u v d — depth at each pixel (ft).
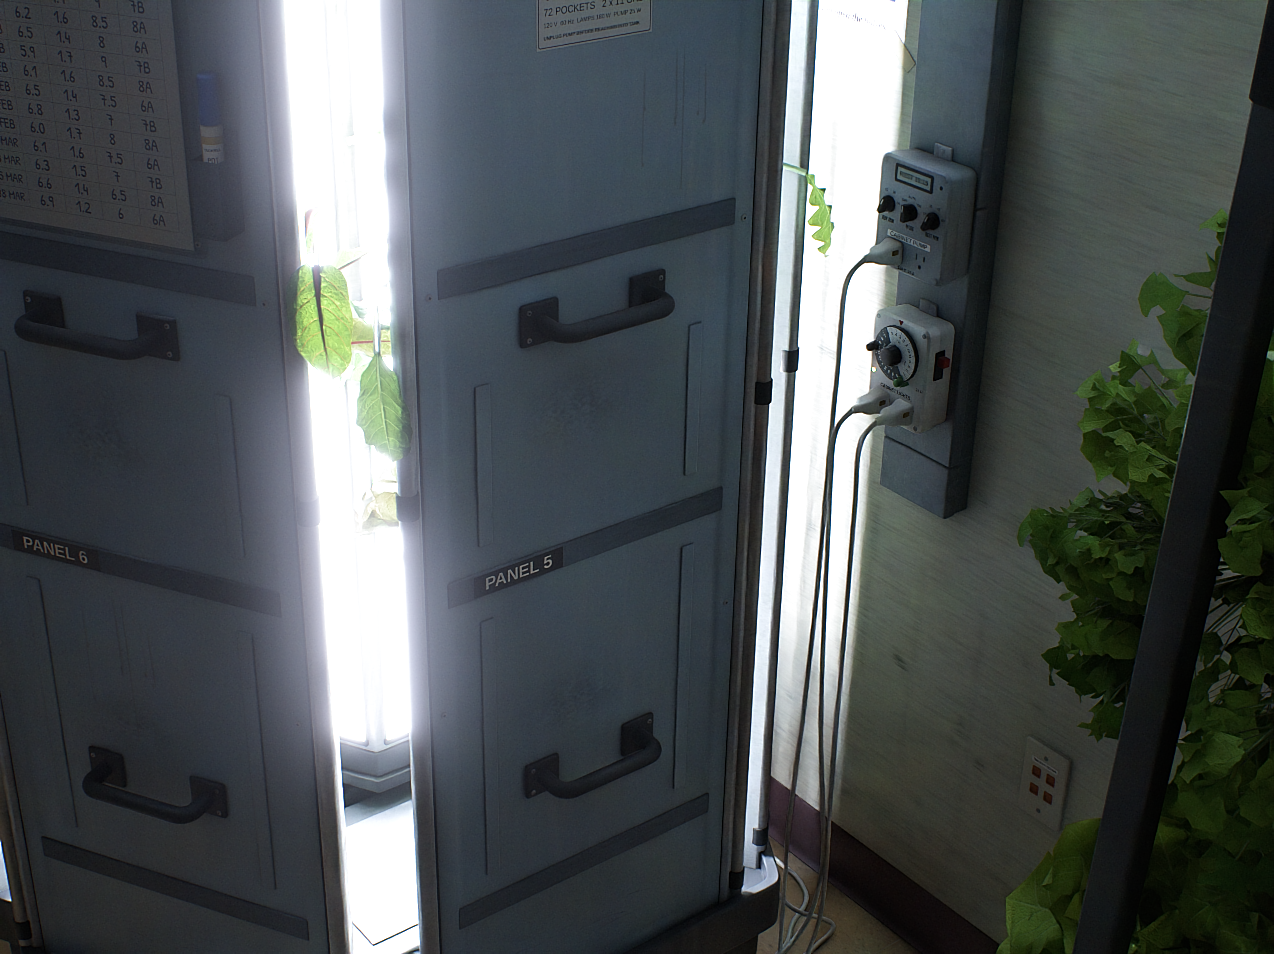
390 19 4.644
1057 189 7.074
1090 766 7.778
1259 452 3.805
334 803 5.725
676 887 6.811
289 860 5.973
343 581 7.022
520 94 5.037
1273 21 3.434
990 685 8.139
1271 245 3.590
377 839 7.239
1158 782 4.255
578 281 5.417
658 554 6.070
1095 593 4.433
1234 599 4.063
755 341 5.934
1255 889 4.069
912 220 7.290
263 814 5.917
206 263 5.069
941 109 7.238
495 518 5.569
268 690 5.679
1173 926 4.651
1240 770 3.826
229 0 4.684
